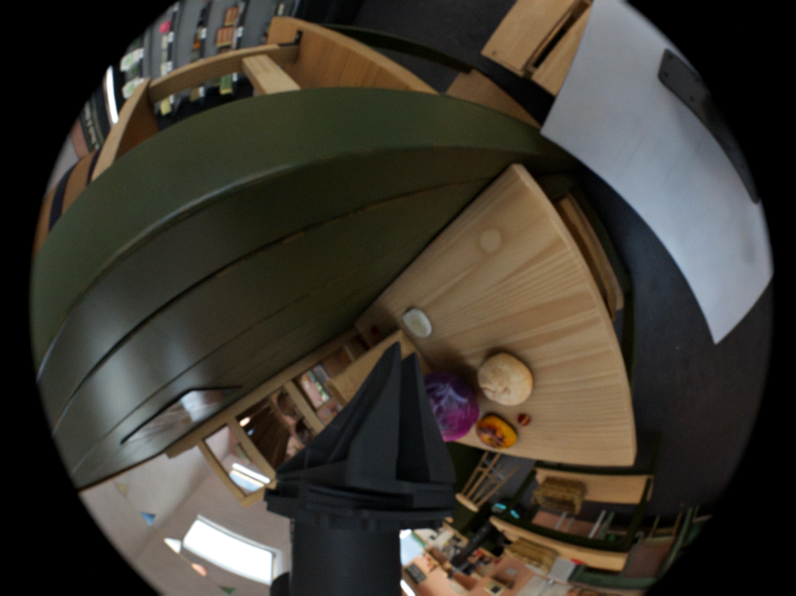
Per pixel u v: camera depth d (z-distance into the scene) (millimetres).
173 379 145
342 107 98
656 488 554
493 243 289
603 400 238
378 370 131
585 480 848
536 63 458
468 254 330
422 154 120
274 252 120
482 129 166
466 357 452
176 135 52
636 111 94
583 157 189
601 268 557
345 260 213
